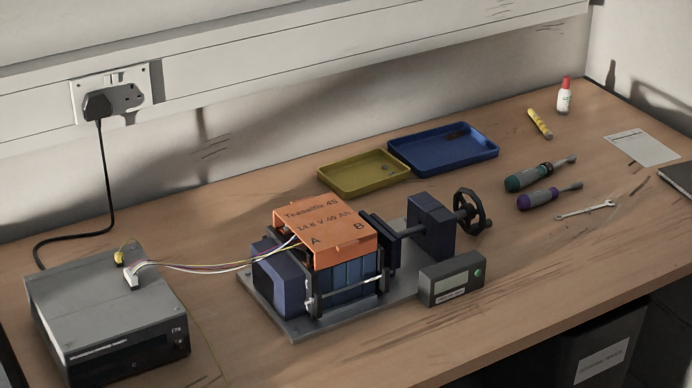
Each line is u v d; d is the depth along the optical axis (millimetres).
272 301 1620
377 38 1984
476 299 1668
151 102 1771
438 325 1609
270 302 1630
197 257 1767
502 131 2177
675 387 2453
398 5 1973
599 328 2095
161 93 1783
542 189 1917
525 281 1711
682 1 2093
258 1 1855
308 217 1626
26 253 1773
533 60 2321
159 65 1754
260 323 1611
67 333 1444
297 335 1568
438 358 1540
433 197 1762
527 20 2180
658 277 1722
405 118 2194
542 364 2168
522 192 1960
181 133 1905
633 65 2281
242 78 1860
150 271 1577
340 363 1530
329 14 1895
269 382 1492
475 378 2468
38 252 1776
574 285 1701
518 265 1751
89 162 1827
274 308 1621
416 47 2048
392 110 2162
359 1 1917
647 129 2192
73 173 1820
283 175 2011
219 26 1792
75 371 1430
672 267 1745
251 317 1624
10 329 1590
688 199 1941
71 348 1415
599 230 1846
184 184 1965
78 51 1698
